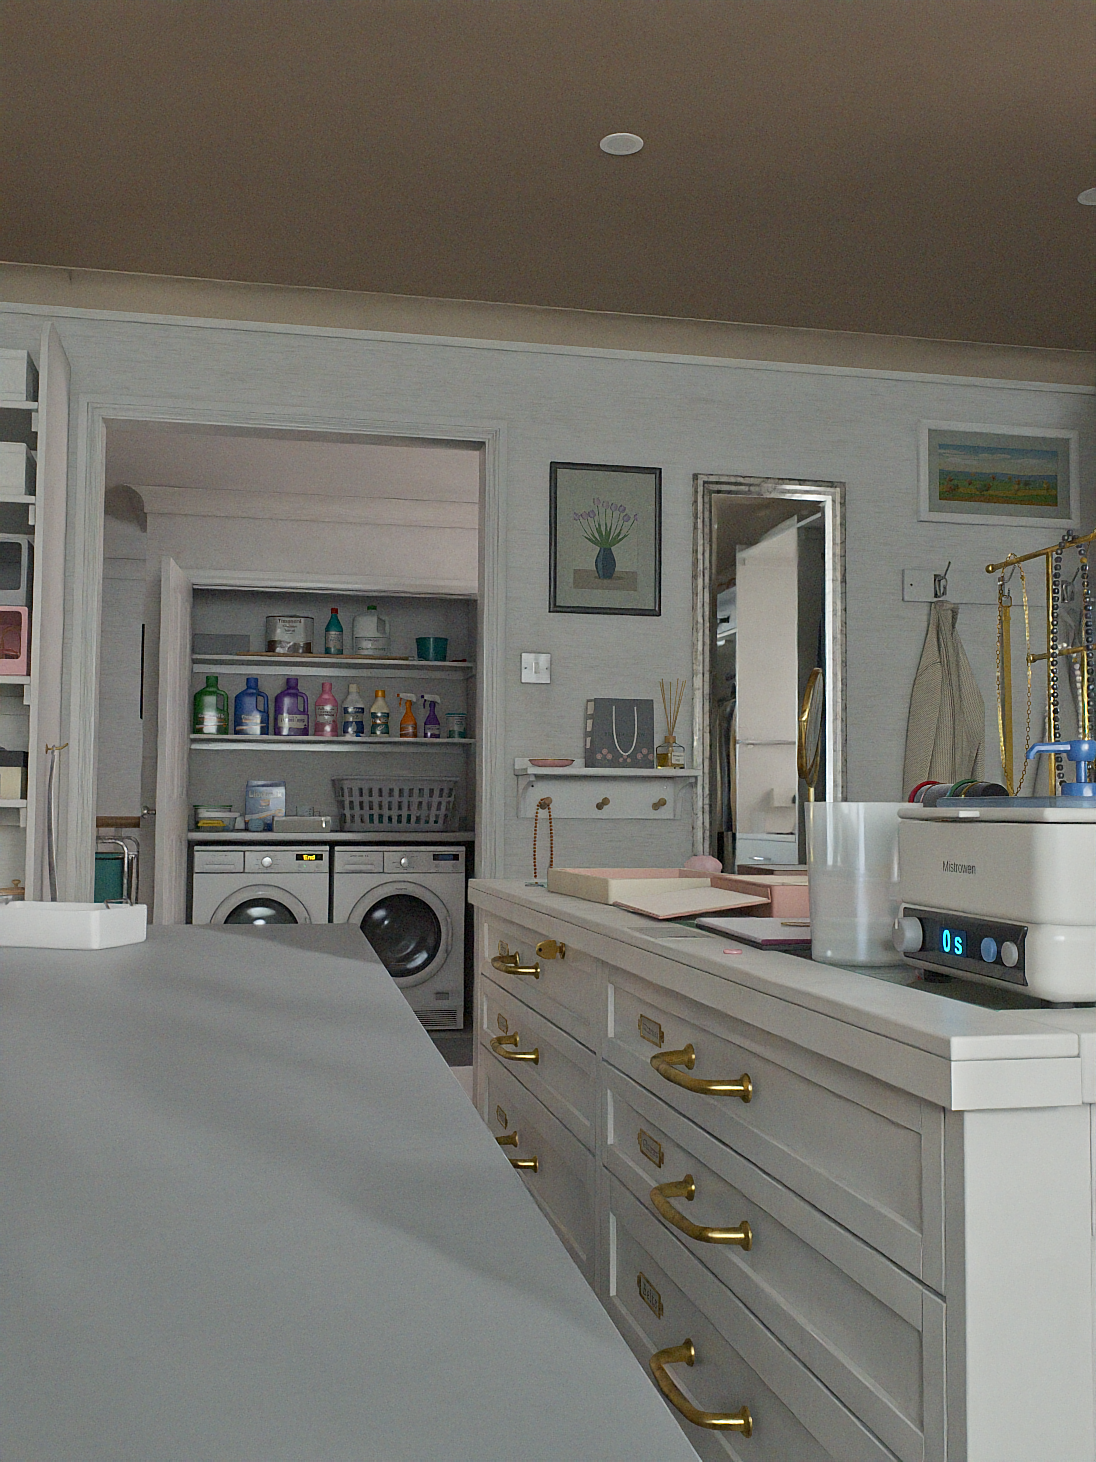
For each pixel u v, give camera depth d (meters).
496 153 2.950
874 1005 0.792
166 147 2.934
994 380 4.206
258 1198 0.478
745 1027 1.004
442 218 3.278
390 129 2.848
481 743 3.864
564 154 2.952
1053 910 0.771
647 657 3.949
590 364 3.960
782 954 1.066
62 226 3.339
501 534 3.862
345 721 6.883
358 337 3.815
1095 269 3.556
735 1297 1.019
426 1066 0.723
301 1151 0.543
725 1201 1.055
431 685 7.127
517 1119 1.842
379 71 2.624
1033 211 3.215
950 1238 0.711
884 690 4.092
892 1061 0.744
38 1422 0.304
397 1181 0.501
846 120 2.797
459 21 2.455
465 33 2.493
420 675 7.097
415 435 3.846
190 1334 0.355
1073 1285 0.706
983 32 2.477
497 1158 0.535
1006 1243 0.700
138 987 1.026
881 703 4.088
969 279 3.630
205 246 3.453
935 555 4.149
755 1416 0.986
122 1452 0.290
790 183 3.081
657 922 1.355
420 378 3.857
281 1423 0.304
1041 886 0.775
